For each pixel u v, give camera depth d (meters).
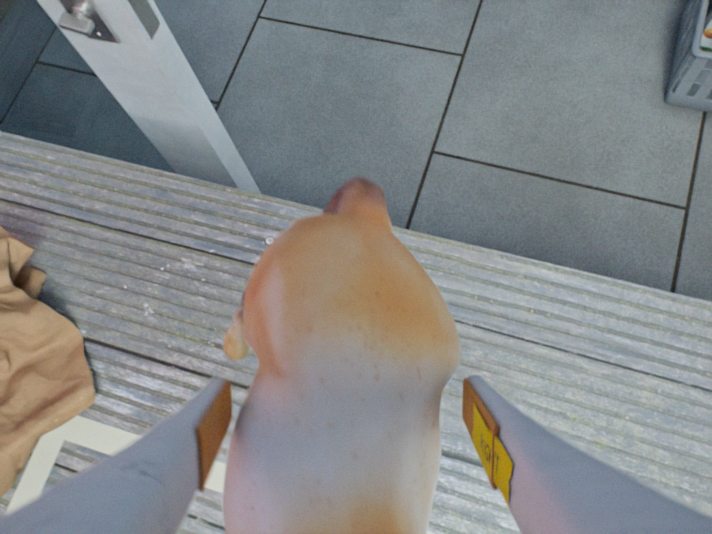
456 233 1.416
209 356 0.573
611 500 0.082
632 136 1.444
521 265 0.565
